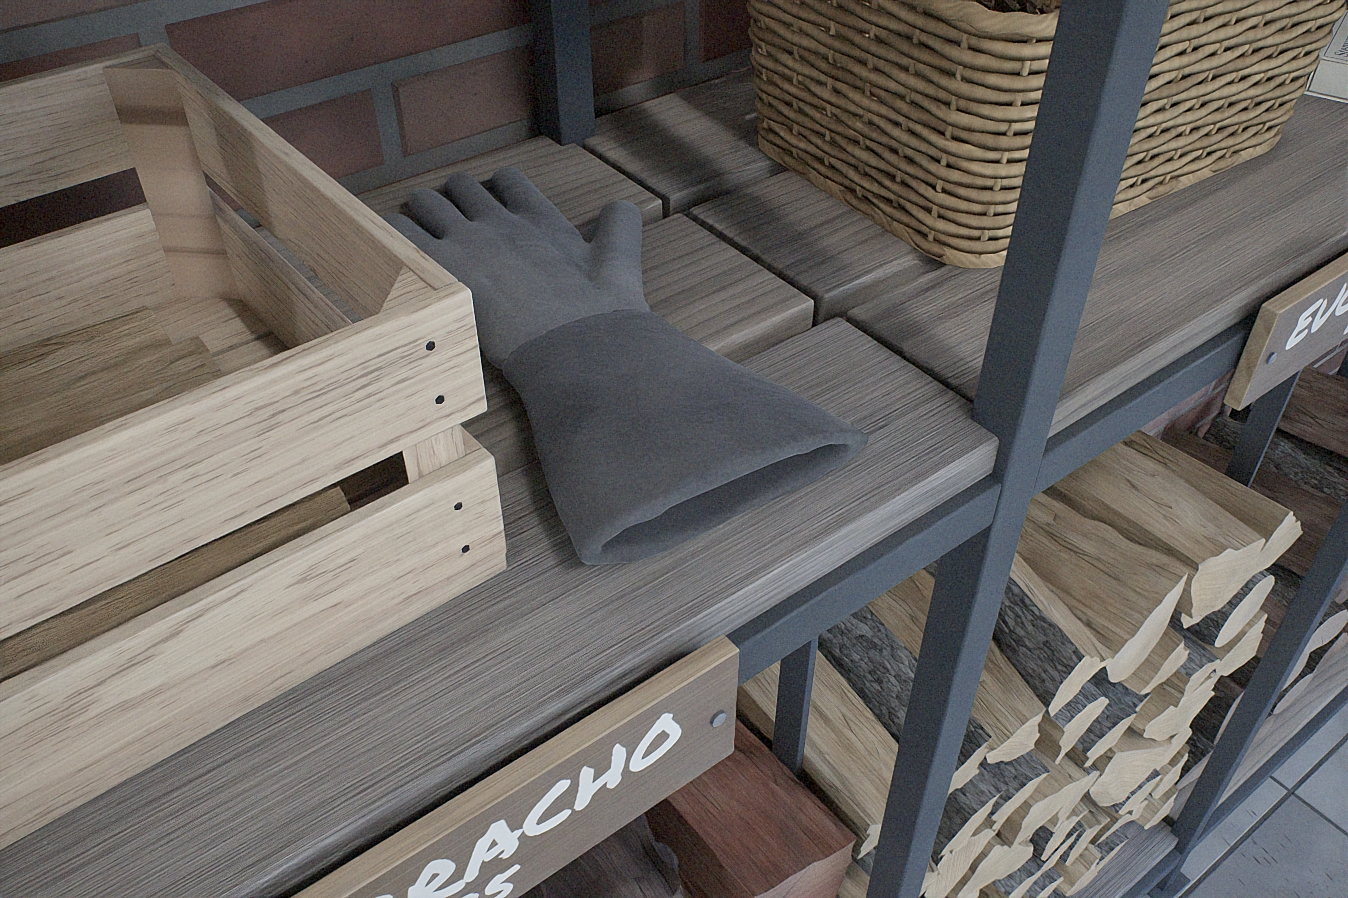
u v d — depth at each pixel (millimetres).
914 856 846
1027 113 626
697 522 528
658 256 716
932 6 615
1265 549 1216
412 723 455
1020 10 912
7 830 410
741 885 871
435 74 789
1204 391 2044
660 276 699
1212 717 1567
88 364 556
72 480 354
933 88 648
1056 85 473
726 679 492
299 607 443
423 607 493
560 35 778
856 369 628
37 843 416
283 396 388
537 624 493
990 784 1032
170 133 592
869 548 561
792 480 549
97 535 370
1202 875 1760
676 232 738
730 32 931
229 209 623
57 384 548
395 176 815
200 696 434
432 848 421
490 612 498
